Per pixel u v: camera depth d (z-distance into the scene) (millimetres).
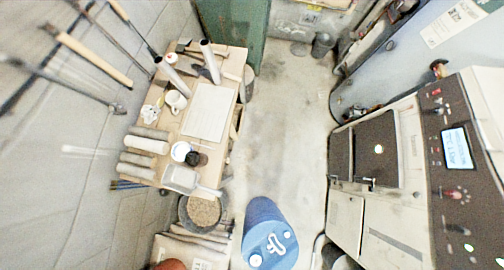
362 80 1061
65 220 371
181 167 538
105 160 506
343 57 1573
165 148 582
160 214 960
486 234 353
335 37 1671
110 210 542
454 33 487
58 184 348
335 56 1846
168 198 1054
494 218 346
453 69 539
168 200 1057
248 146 1497
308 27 1625
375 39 1132
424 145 559
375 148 827
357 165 969
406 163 639
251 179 1418
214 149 616
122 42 482
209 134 626
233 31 1059
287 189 1409
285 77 1718
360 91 1104
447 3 497
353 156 1086
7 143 264
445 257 411
